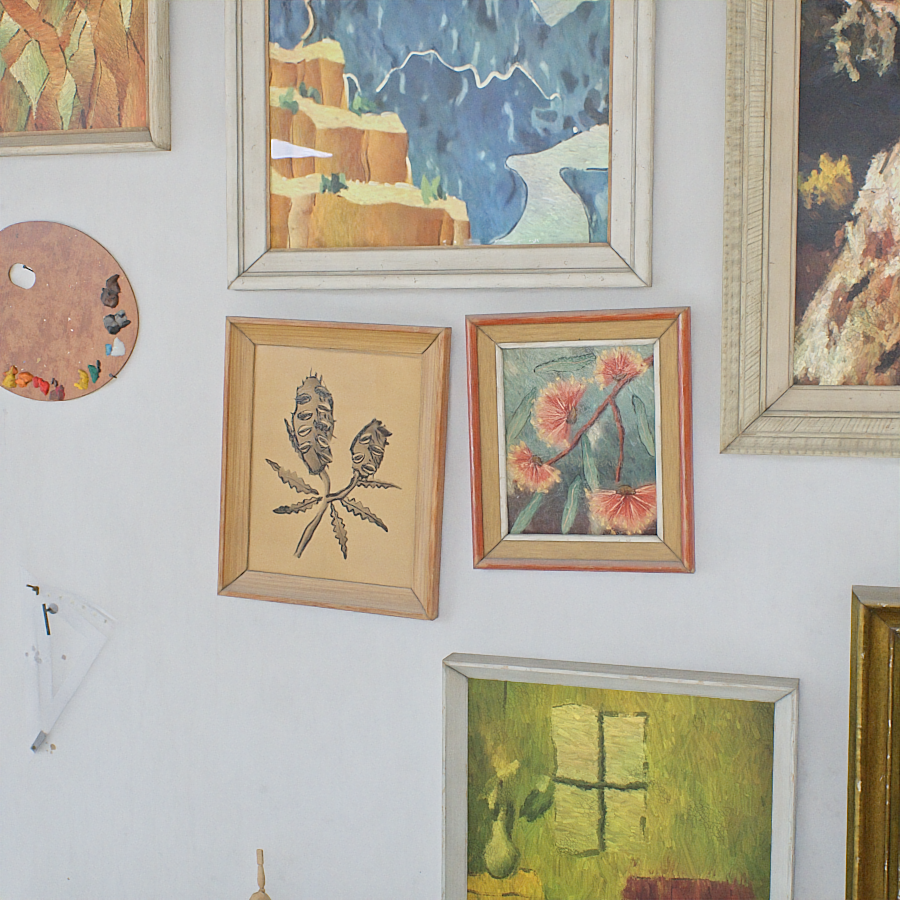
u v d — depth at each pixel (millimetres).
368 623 2114
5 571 2304
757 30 1833
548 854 2013
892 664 1837
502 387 2002
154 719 2235
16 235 2252
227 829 2206
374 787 2125
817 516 1902
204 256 2161
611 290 1970
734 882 1933
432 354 2023
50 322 2242
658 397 1932
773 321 1866
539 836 2015
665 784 1952
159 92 2125
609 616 1999
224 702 2195
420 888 2111
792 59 1840
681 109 1925
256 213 2104
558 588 2019
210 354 2168
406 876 2117
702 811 1939
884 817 1856
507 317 1972
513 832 2027
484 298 2027
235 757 2194
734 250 1859
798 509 1909
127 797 2258
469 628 2065
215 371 2167
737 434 1876
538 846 2017
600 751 1977
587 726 1980
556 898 2015
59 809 2300
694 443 1947
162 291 2187
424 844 2105
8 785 2327
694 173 1925
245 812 2195
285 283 2081
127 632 2241
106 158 2202
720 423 1880
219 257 2153
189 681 2212
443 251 2023
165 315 2188
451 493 2061
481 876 2048
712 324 1930
